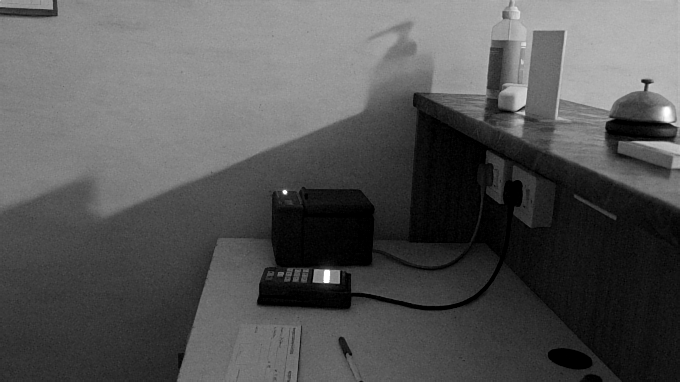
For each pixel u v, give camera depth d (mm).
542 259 1159
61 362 1481
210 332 978
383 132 1426
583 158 665
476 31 1395
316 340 967
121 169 1396
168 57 1353
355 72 1392
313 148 1421
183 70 1361
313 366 891
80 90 1353
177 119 1383
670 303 785
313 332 993
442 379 871
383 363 907
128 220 1422
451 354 942
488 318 1069
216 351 921
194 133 1392
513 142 802
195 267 1458
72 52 1335
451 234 1452
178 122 1384
